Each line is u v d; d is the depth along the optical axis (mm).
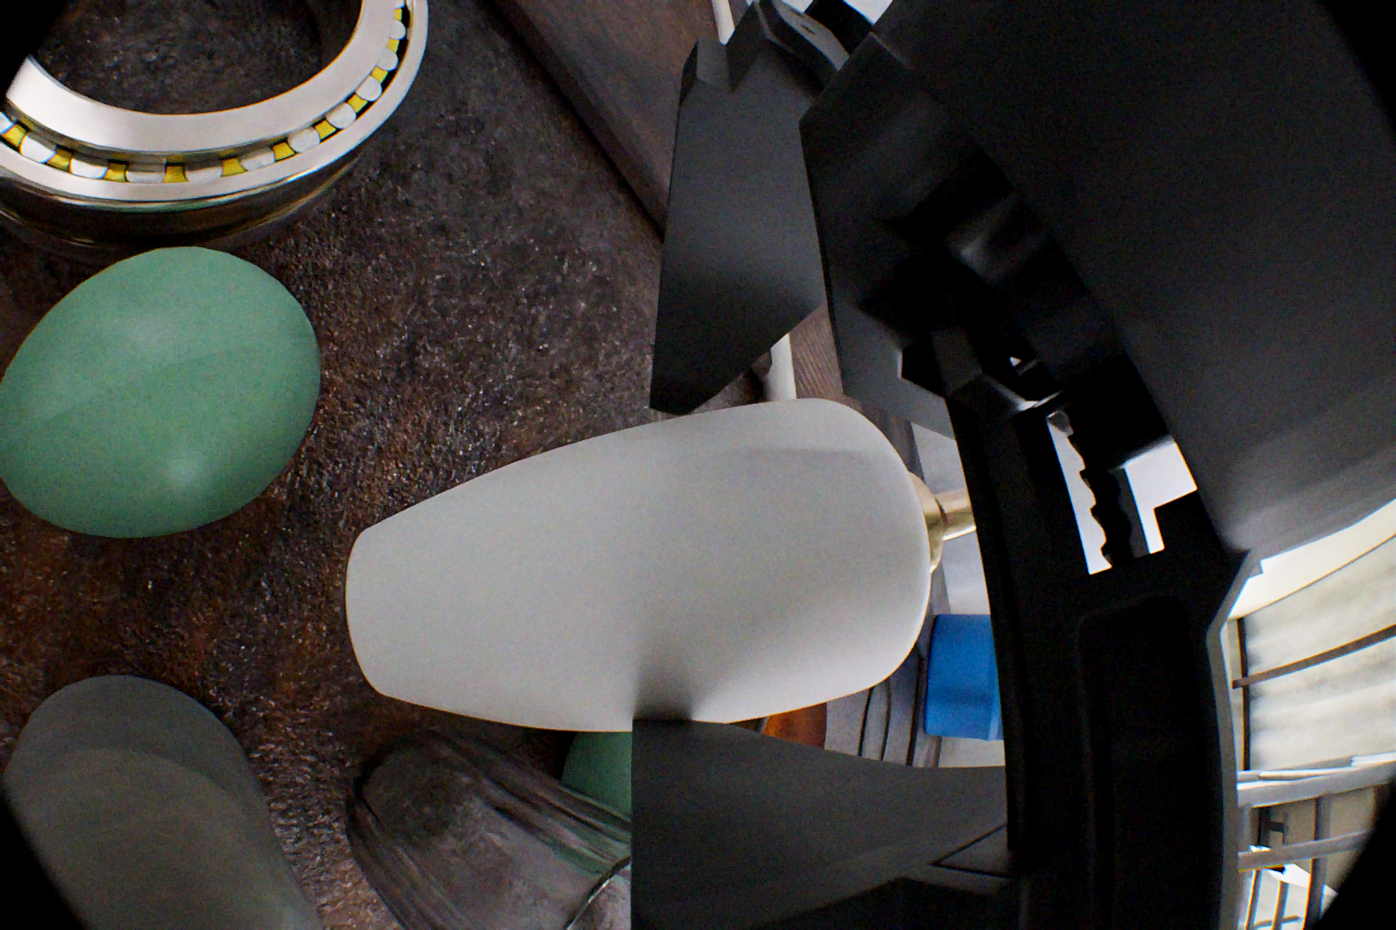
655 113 248
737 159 72
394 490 140
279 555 106
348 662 119
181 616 79
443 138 153
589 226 225
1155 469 903
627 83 226
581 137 220
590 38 200
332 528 121
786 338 361
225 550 92
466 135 162
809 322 445
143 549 73
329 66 83
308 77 104
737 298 96
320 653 112
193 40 67
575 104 209
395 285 141
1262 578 1150
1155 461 881
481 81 166
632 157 233
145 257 50
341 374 126
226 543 93
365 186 129
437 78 147
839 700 530
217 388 59
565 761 174
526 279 191
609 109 213
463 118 160
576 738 177
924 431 1062
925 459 1155
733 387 341
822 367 467
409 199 144
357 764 113
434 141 150
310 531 115
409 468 145
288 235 108
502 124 177
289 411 77
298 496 112
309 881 88
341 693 115
